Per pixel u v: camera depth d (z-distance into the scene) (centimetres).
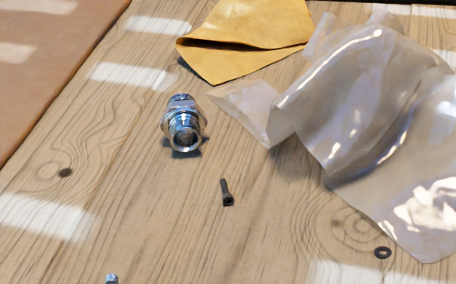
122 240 70.1
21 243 70.1
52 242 70.0
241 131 83.4
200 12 108.1
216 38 96.7
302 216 71.0
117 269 67.1
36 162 80.5
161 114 87.2
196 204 73.7
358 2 108.8
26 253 69.0
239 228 70.2
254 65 94.7
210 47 97.9
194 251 68.3
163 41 101.2
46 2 111.2
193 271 66.3
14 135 84.5
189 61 94.5
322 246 67.5
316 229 69.4
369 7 106.0
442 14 102.6
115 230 71.3
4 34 104.0
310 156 78.6
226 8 102.0
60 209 73.9
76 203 74.5
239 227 70.4
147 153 81.2
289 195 73.7
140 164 79.6
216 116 86.2
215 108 87.5
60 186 76.9
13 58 98.5
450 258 64.9
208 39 96.4
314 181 75.2
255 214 71.7
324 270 65.1
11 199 75.6
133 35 103.2
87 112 88.0
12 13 109.0
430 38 97.3
